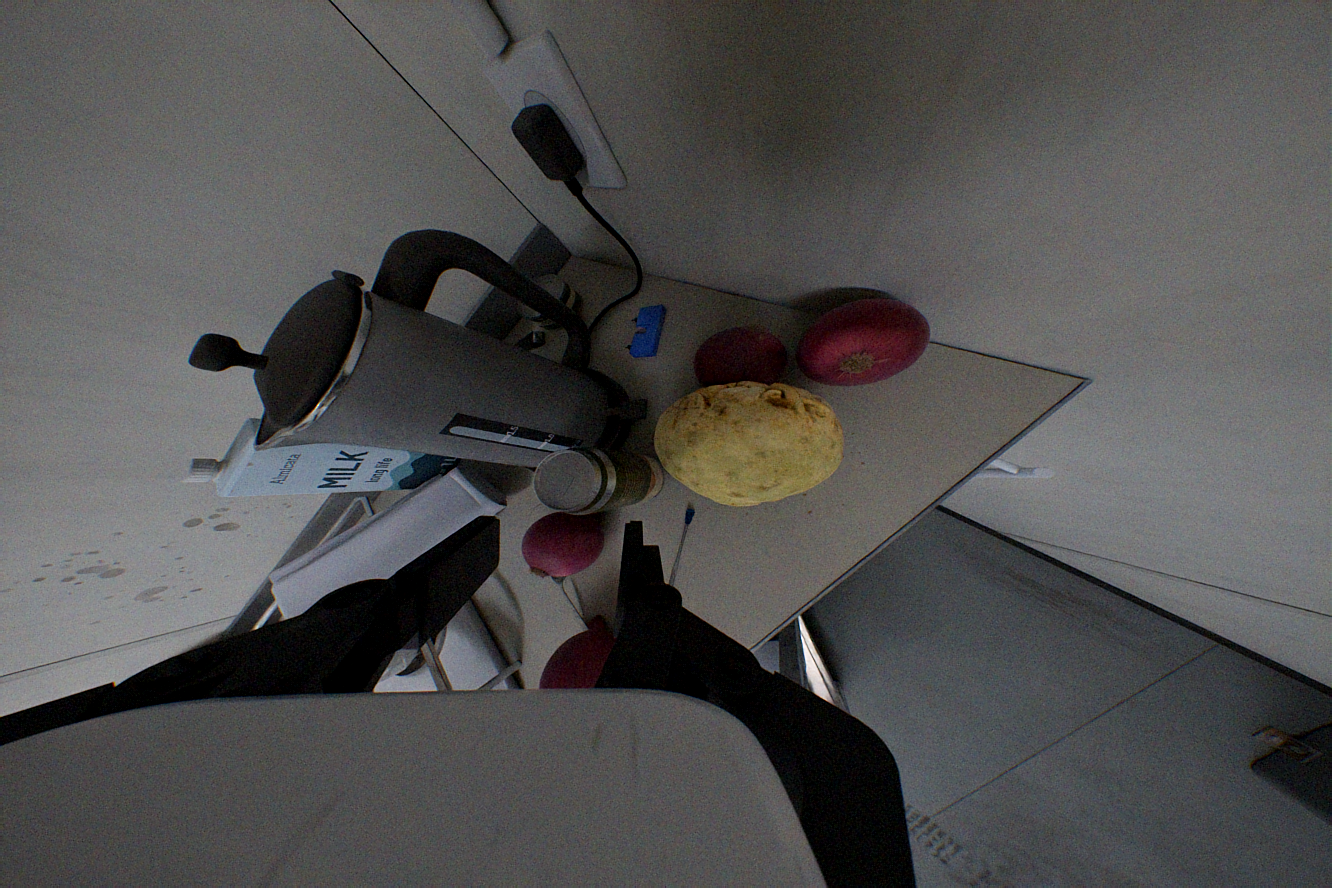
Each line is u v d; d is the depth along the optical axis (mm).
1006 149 100
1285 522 195
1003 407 180
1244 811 533
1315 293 95
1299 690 538
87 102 175
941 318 183
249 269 255
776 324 258
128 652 424
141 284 228
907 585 806
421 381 147
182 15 175
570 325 249
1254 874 517
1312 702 530
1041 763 641
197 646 492
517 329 435
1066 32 75
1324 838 499
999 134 98
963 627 741
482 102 216
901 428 200
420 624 73
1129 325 132
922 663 757
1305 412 128
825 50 100
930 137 107
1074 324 144
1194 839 547
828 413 147
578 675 193
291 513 434
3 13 150
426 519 301
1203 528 250
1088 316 137
